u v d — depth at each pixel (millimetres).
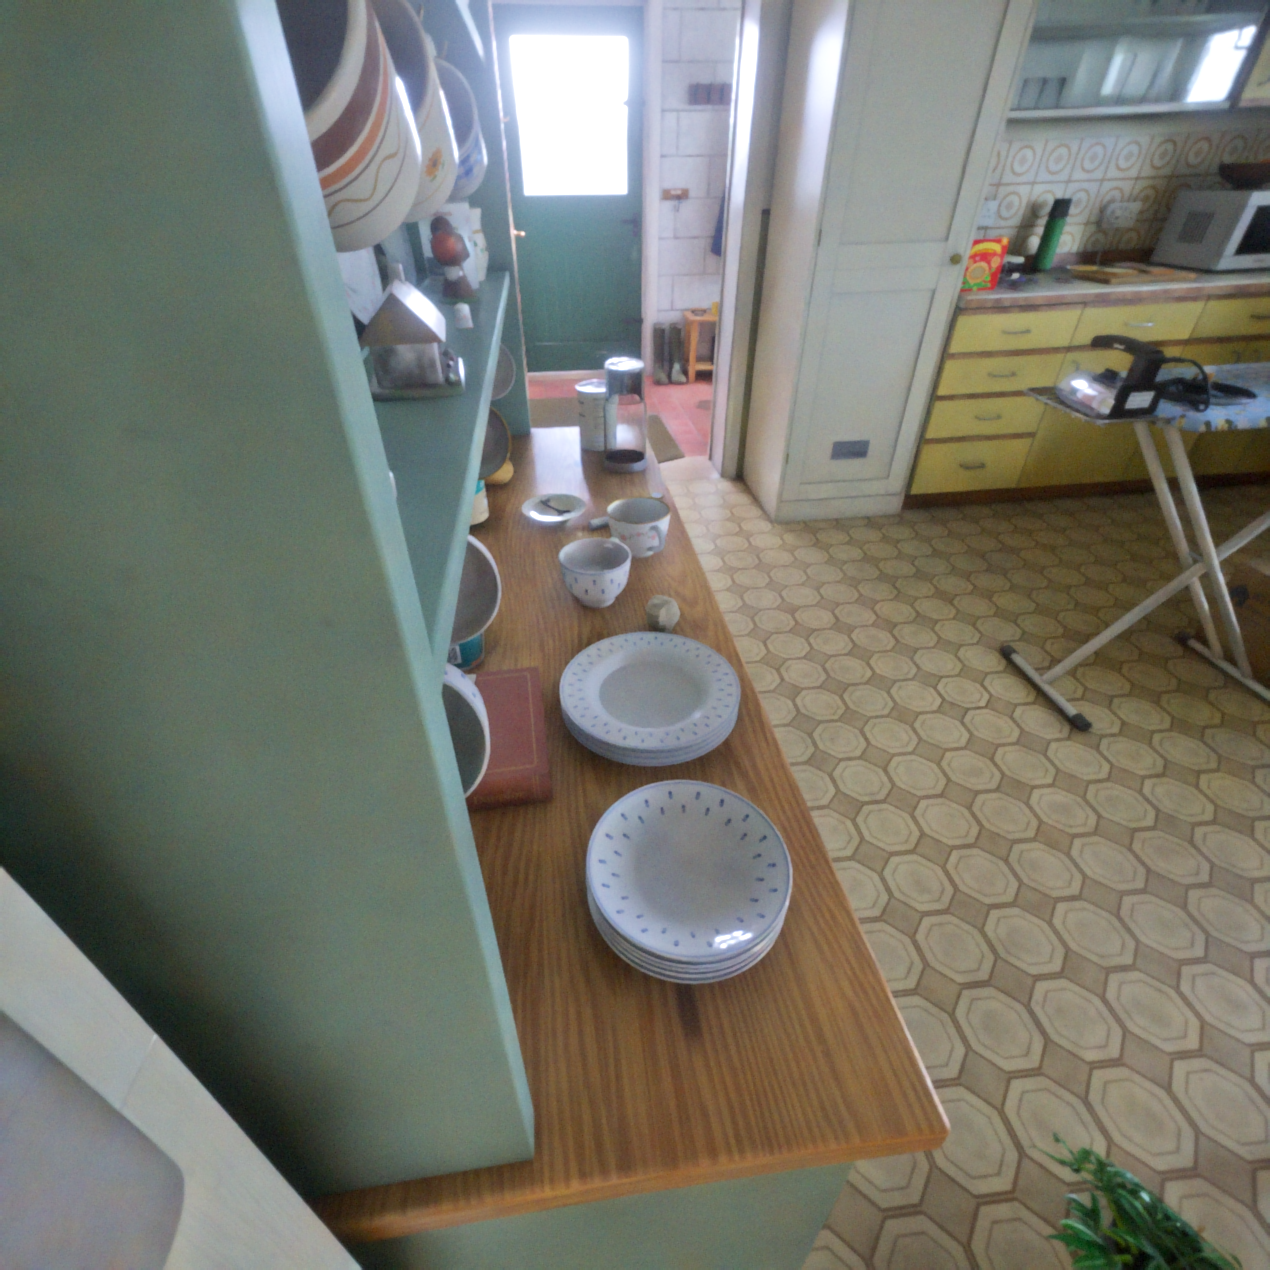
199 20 93
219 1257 212
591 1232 442
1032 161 2766
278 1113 288
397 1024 258
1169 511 1733
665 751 558
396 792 185
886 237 2363
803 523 2957
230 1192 219
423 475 390
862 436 2786
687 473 3444
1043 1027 1233
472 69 1003
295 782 178
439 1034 267
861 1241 996
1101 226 2917
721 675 632
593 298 4893
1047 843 1558
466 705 393
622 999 423
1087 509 3038
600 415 1208
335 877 203
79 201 103
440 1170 348
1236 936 1379
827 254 2362
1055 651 2165
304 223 111
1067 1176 1060
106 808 175
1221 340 2713
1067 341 2635
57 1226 148
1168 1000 1275
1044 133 2722
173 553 136
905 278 2442
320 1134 305
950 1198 1036
